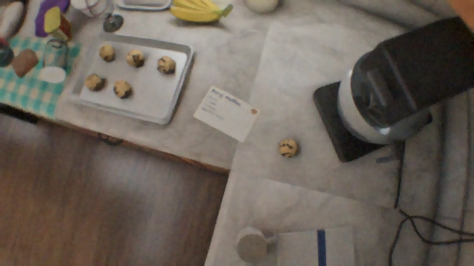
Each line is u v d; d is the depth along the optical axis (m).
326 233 0.560
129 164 1.525
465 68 0.293
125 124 0.635
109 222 1.442
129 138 0.633
